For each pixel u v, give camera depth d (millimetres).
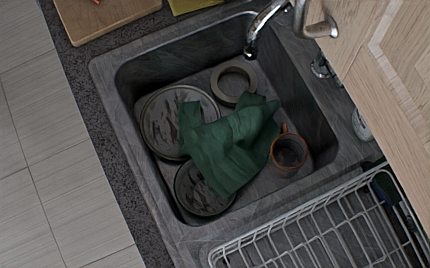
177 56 1148
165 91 1208
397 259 937
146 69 1136
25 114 2004
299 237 954
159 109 1203
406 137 374
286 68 1118
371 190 957
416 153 369
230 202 1090
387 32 351
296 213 891
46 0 1128
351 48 400
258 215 966
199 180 1155
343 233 956
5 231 1846
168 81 1226
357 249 945
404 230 952
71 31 1073
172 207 1032
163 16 1108
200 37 1121
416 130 357
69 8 1093
